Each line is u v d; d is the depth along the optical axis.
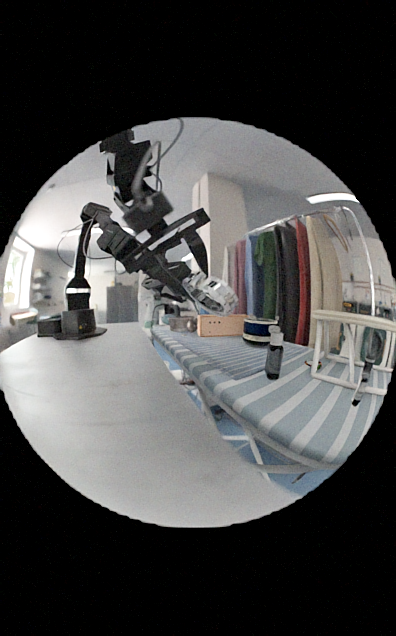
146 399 0.142
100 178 0.837
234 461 0.069
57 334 0.363
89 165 0.525
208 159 0.826
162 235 0.214
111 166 0.109
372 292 0.297
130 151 0.089
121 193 0.153
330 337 0.565
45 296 2.428
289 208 1.426
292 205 1.330
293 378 0.228
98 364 0.215
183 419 0.115
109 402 0.126
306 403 0.151
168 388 0.167
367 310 0.904
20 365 0.129
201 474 0.060
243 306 0.898
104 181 0.918
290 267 0.641
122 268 5.423
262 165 0.773
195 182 1.221
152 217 0.118
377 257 0.761
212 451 0.080
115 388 0.155
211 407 1.354
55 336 0.335
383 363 0.555
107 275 6.275
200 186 1.175
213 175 1.063
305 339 0.596
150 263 0.216
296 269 0.678
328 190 0.639
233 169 0.943
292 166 0.602
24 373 0.115
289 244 0.629
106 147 0.058
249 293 0.804
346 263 1.581
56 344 0.290
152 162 0.823
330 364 0.252
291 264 0.648
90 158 0.410
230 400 0.196
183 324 0.639
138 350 0.304
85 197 1.067
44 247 1.849
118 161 0.096
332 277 0.528
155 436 0.093
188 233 0.205
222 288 0.209
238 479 0.053
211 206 1.106
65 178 0.484
